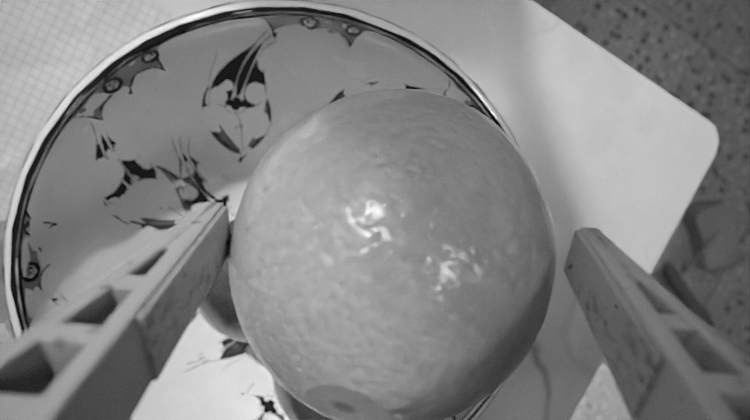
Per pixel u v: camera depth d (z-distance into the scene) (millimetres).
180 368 257
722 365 68
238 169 268
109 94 204
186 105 233
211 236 95
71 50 259
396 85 241
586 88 320
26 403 55
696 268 1255
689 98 1177
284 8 203
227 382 267
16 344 63
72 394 57
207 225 95
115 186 231
